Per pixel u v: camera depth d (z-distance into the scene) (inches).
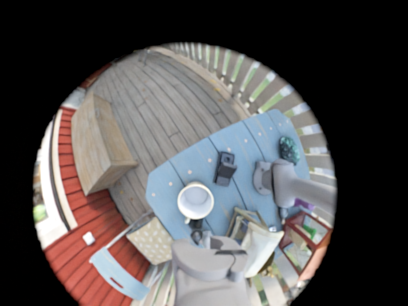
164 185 13.64
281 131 9.61
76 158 25.75
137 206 46.77
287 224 11.34
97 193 38.85
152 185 13.82
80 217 26.59
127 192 45.81
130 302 22.82
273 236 7.01
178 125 36.87
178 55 22.62
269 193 11.76
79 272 14.45
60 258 10.44
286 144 8.69
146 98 34.32
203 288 2.28
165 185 13.62
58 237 13.48
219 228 14.17
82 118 21.54
